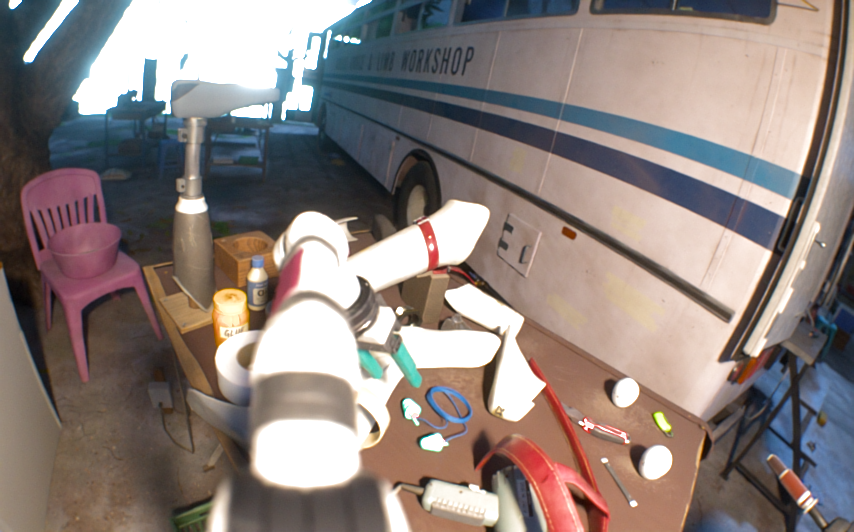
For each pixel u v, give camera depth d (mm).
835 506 1198
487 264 2279
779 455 1689
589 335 1572
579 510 510
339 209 4253
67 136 5357
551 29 1720
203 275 718
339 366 163
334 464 126
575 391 794
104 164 4203
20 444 742
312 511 103
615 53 1390
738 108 952
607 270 1494
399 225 3581
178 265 690
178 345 664
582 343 1607
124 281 1501
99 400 1300
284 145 7137
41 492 781
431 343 808
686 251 1168
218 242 931
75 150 4601
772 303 821
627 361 1384
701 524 1277
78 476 959
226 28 13551
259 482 111
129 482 1042
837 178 689
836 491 1309
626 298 1404
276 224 3507
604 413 738
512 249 2034
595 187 1547
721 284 1045
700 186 1110
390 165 3726
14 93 1311
